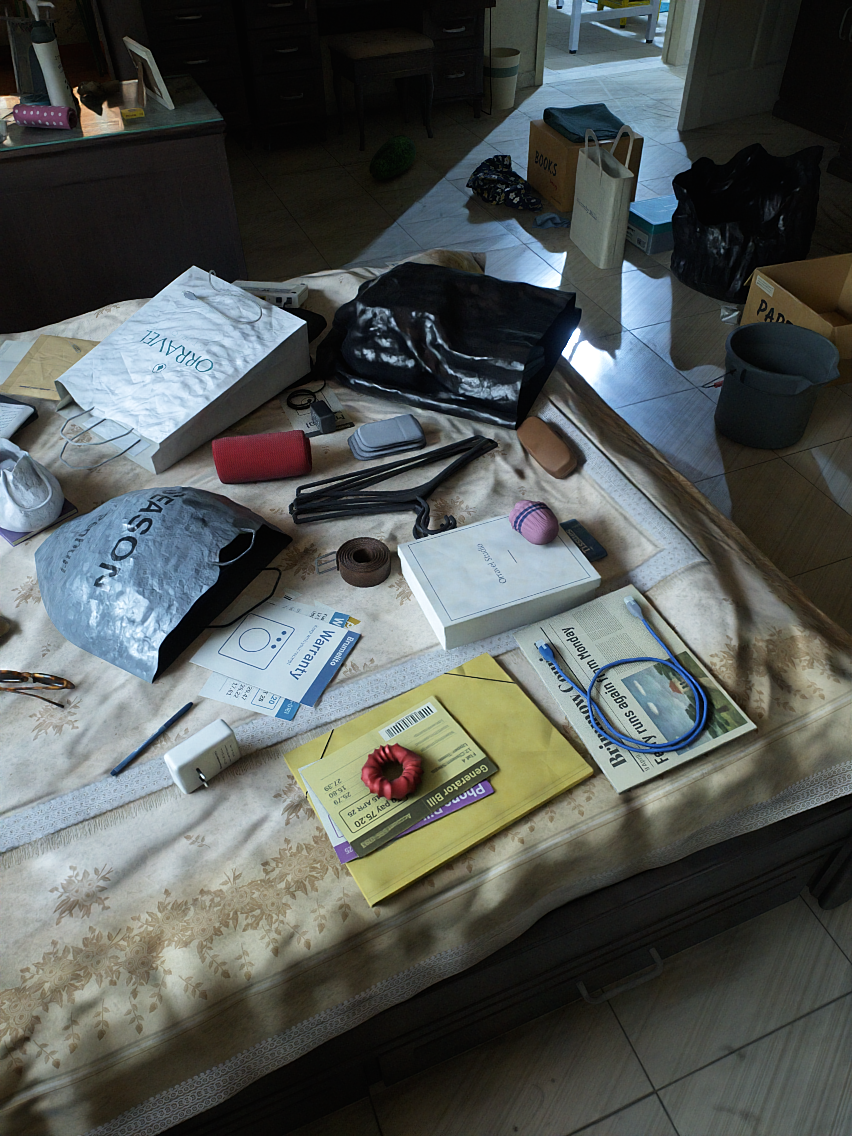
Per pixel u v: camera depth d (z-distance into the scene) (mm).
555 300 1680
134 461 1580
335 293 1991
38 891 981
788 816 1130
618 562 1347
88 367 1595
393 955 981
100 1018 882
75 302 2374
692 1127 1214
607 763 1077
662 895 1133
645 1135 1209
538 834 1016
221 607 1305
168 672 1216
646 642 1204
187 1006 896
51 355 1808
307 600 1314
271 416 1690
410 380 1665
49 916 959
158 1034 890
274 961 923
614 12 5582
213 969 912
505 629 1253
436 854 989
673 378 2676
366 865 982
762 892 1307
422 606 1286
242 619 1283
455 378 1621
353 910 954
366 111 4821
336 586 1336
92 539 1297
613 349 2817
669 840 1074
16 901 972
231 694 1183
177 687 1196
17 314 2336
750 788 1091
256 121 4326
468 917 996
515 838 1014
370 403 1716
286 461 1492
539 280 3203
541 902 1048
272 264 3361
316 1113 1173
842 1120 1216
